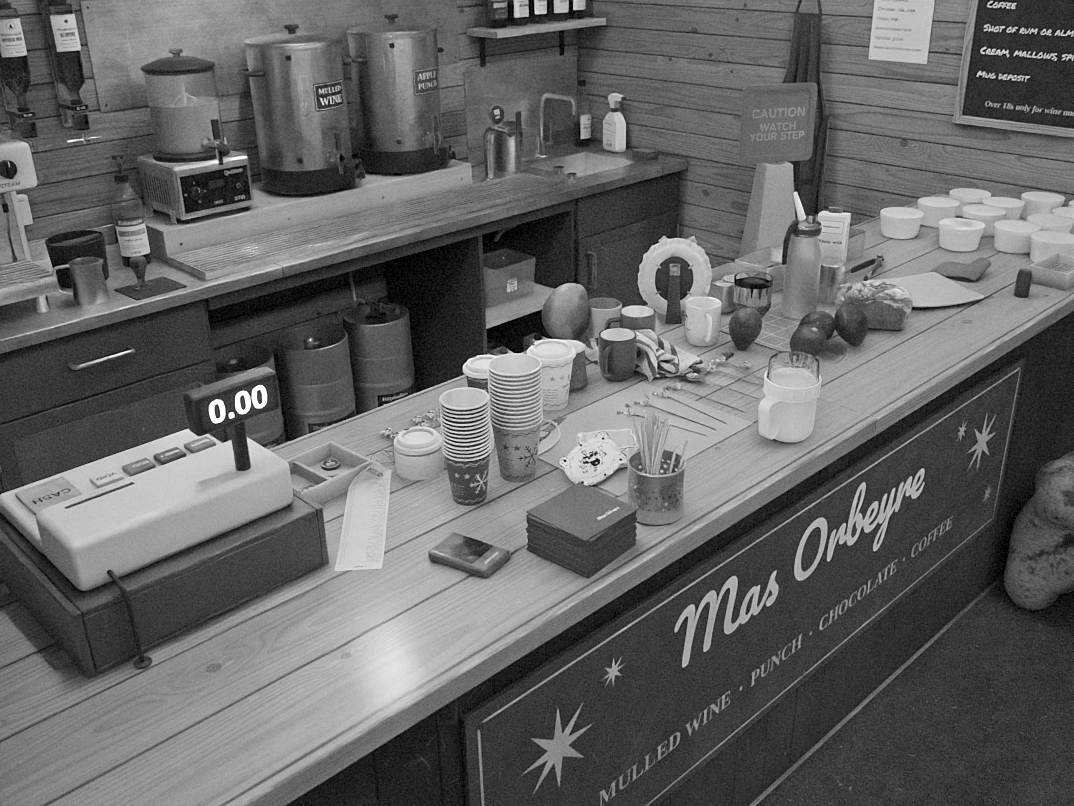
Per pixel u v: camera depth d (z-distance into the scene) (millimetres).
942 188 3536
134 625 1362
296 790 1216
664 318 2504
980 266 2720
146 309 2844
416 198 3686
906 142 3578
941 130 3478
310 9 3596
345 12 3692
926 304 2509
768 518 2042
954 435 2552
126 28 3194
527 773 1704
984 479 2786
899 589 2593
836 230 2585
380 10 3787
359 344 3640
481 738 1593
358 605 1494
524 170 4164
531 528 1588
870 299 2359
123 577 1393
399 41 3483
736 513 1735
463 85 4150
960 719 2607
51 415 2771
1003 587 3102
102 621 1351
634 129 4427
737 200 4157
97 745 1252
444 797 1592
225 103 3487
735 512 1732
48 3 2935
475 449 1686
